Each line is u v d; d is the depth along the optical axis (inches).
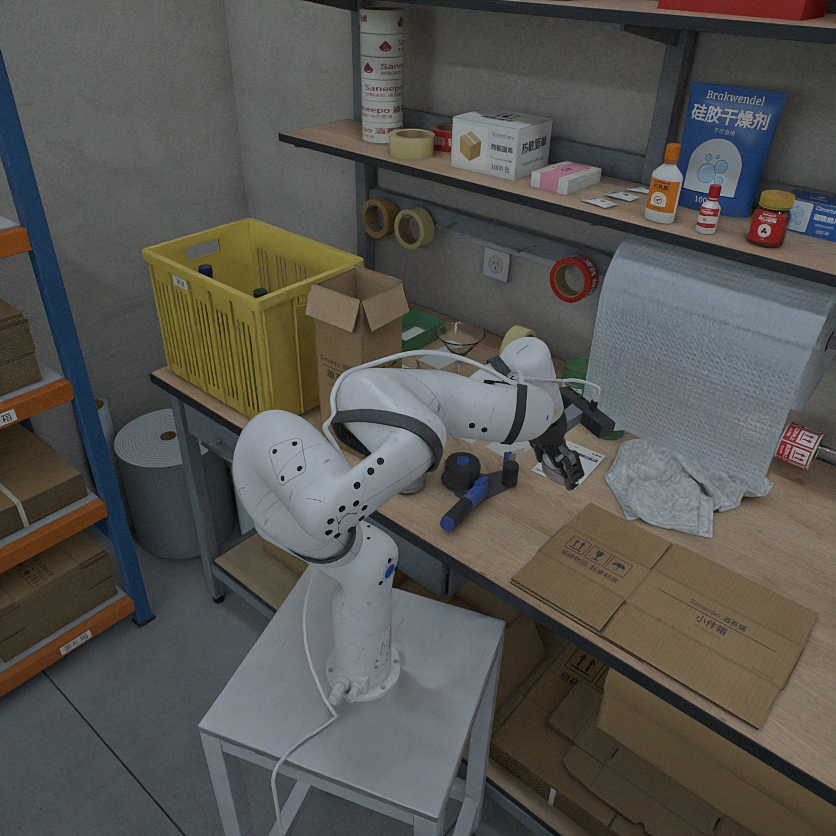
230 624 89.07
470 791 63.06
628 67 61.00
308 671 48.50
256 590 83.32
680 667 44.62
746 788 45.40
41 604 78.88
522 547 53.52
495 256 77.80
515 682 72.61
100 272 90.45
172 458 90.67
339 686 45.98
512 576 51.09
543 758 64.01
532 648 74.70
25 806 70.26
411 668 48.87
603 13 48.39
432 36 72.15
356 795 42.72
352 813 70.34
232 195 100.95
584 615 47.87
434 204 80.82
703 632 46.90
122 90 84.10
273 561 87.19
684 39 55.03
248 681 47.77
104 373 96.22
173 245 67.89
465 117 62.43
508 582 50.61
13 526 73.04
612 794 60.96
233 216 102.39
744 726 41.74
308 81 85.65
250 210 103.32
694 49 57.14
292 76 87.03
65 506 76.80
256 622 89.41
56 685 81.62
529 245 72.55
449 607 53.34
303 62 84.93
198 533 85.48
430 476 60.27
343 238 92.94
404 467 31.49
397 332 58.85
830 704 43.05
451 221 77.81
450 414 36.32
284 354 62.47
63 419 94.20
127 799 71.02
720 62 56.31
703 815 59.66
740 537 54.89
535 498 58.20
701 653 45.52
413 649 50.16
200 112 92.57
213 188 98.22
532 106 68.20
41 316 86.88
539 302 76.95
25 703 79.51
